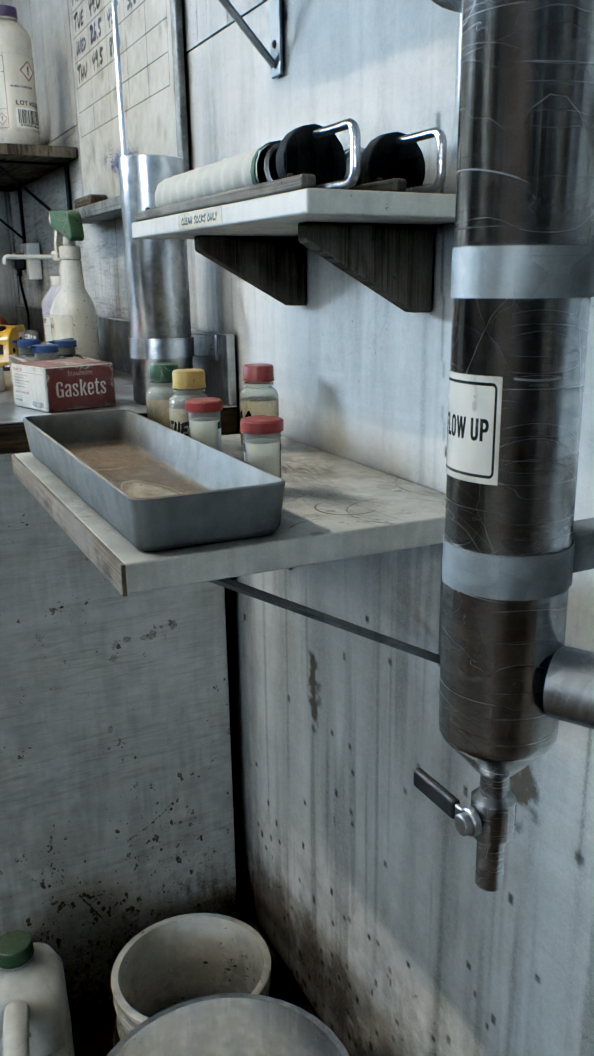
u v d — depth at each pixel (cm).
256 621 122.4
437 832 86.9
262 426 73.8
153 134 127.8
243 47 101.5
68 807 120.4
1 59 164.8
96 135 154.1
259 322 107.9
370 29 78.3
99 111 150.5
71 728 117.8
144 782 124.8
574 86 37.1
